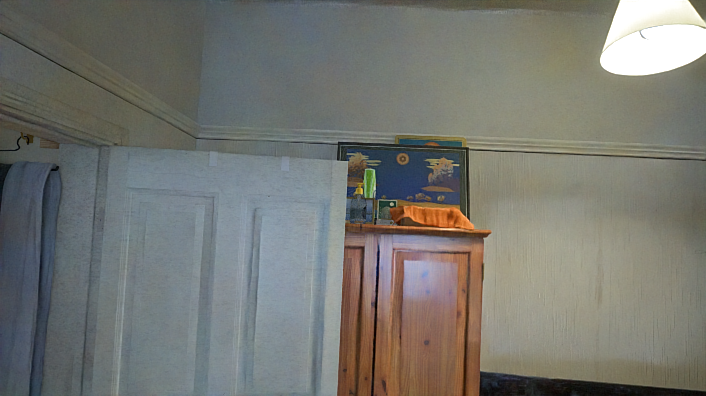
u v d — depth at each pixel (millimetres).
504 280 2249
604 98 2295
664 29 1597
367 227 1792
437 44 2331
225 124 2329
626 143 2251
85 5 1380
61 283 1540
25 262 1471
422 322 1784
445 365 1772
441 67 2323
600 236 2252
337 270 1616
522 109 2300
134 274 1522
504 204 2273
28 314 1464
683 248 2239
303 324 1592
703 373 2200
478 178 2284
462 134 2299
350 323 1791
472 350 1772
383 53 2334
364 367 1777
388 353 1780
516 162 2284
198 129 2301
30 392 1517
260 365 1561
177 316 1529
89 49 1411
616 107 2291
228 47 2354
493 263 2256
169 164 1549
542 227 2261
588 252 2249
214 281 1551
